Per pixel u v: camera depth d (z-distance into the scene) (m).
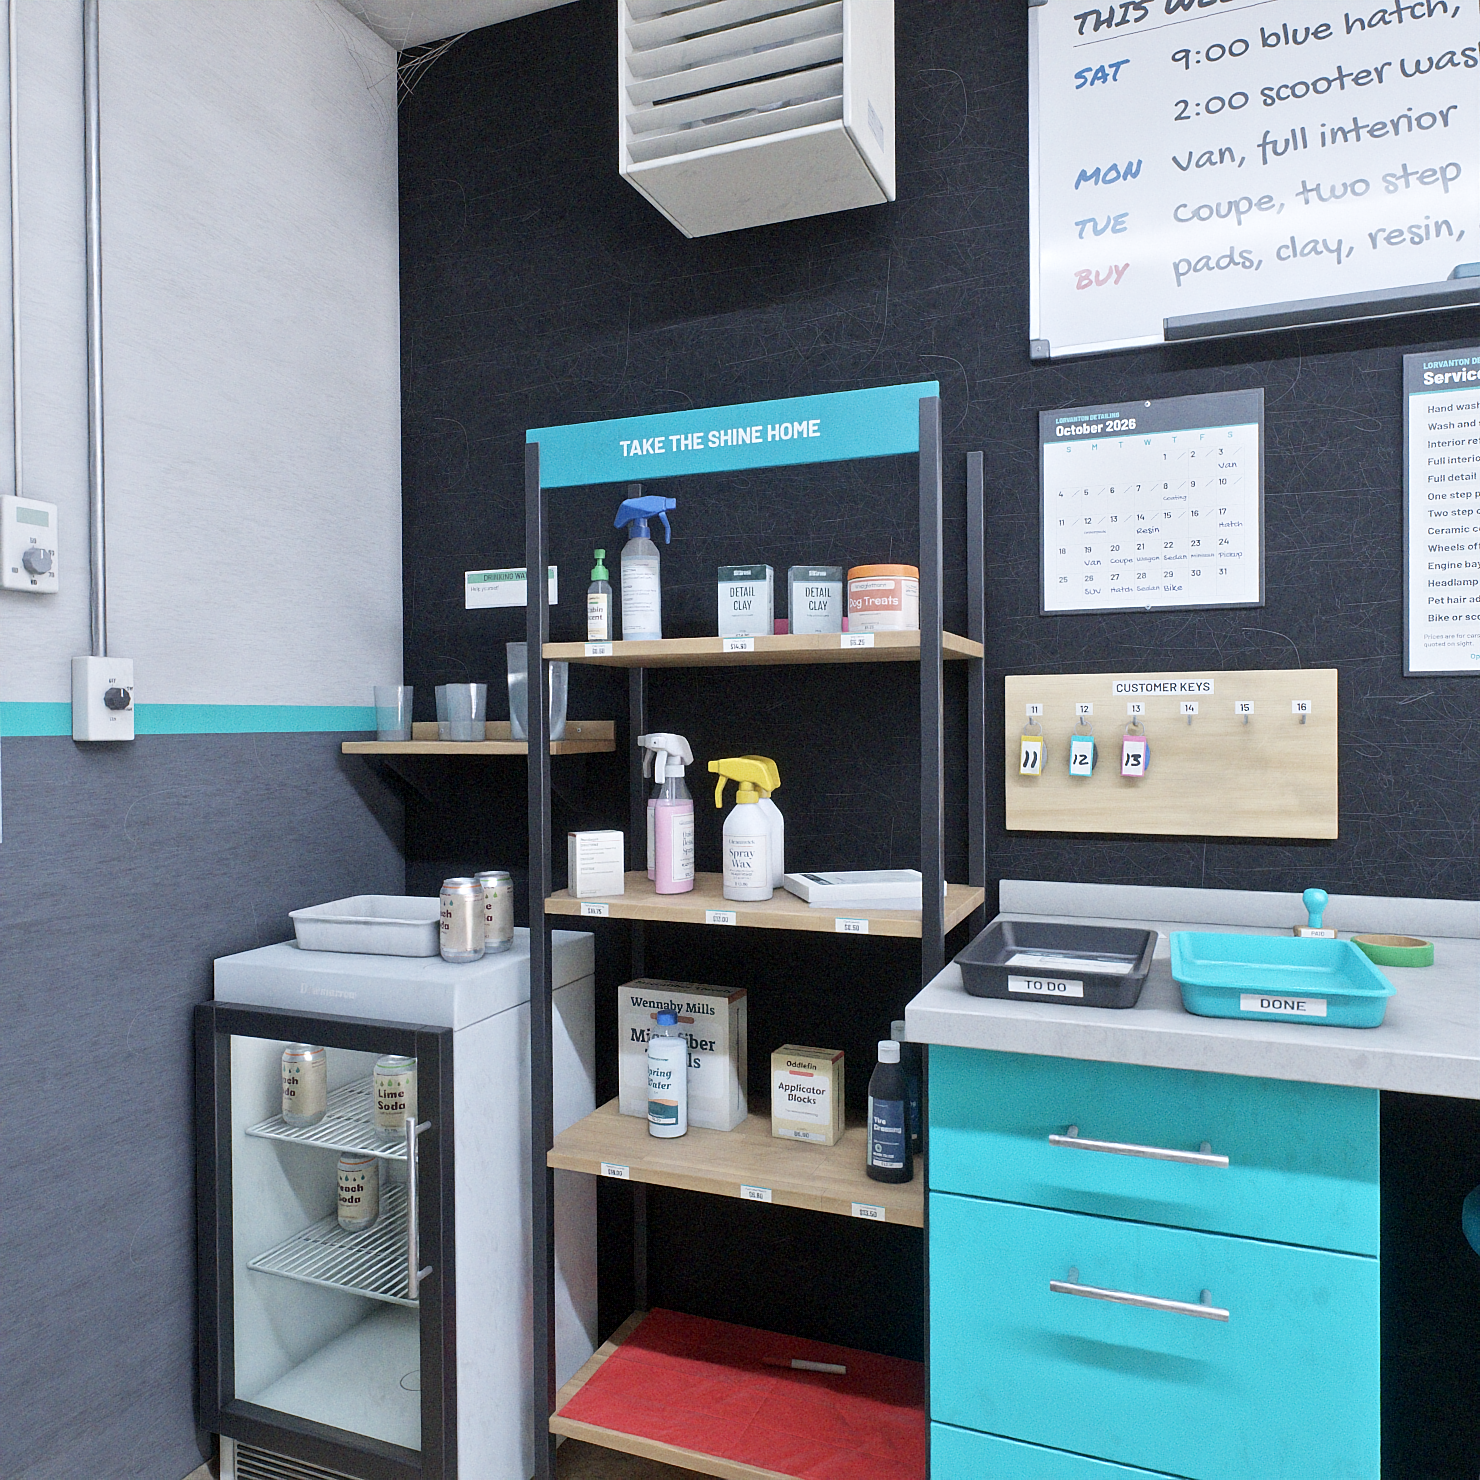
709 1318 1.986
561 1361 1.854
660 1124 1.748
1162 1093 1.161
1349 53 1.588
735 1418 1.700
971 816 1.782
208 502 1.788
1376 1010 1.093
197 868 1.766
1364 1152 1.093
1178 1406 1.159
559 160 2.079
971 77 1.796
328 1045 1.632
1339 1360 1.103
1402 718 1.583
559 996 1.852
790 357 1.916
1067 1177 1.197
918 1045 1.847
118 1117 1.635
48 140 1.540
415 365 2.205
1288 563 1.635
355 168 2.103
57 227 1.552
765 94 1.624
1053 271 1.742
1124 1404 1.178
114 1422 1.628
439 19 2.114
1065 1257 1.199
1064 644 1.753
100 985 1.609
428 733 2.188
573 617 2.080
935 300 1.822
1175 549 1.686
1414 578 1.570
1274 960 1.357
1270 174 1.627
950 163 1.811
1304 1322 1.114
